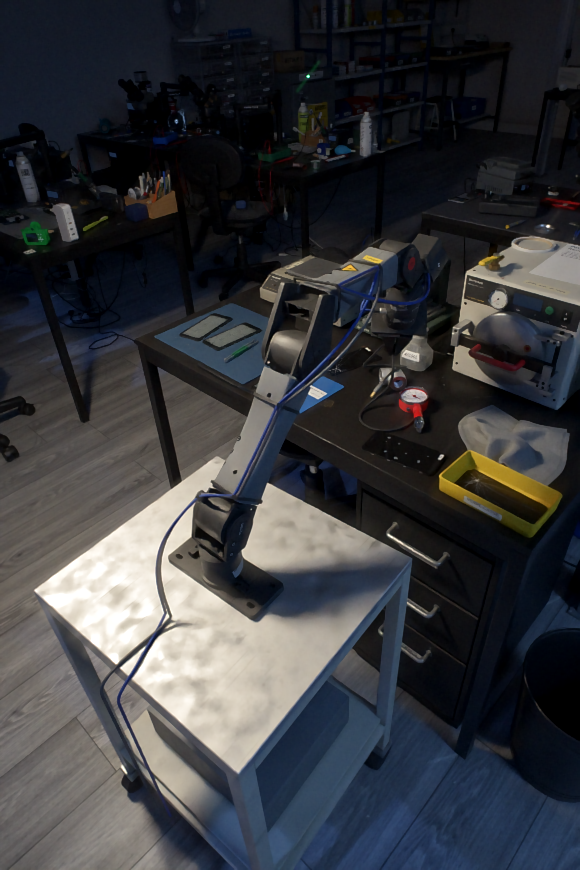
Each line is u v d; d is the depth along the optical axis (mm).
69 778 1350
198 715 730
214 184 3000
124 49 4186
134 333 3168
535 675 1338
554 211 2220
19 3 3609
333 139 3152
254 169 3010
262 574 893
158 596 880
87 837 1251
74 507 2086
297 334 805
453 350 1391
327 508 1863
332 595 869
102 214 2438
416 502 1040
